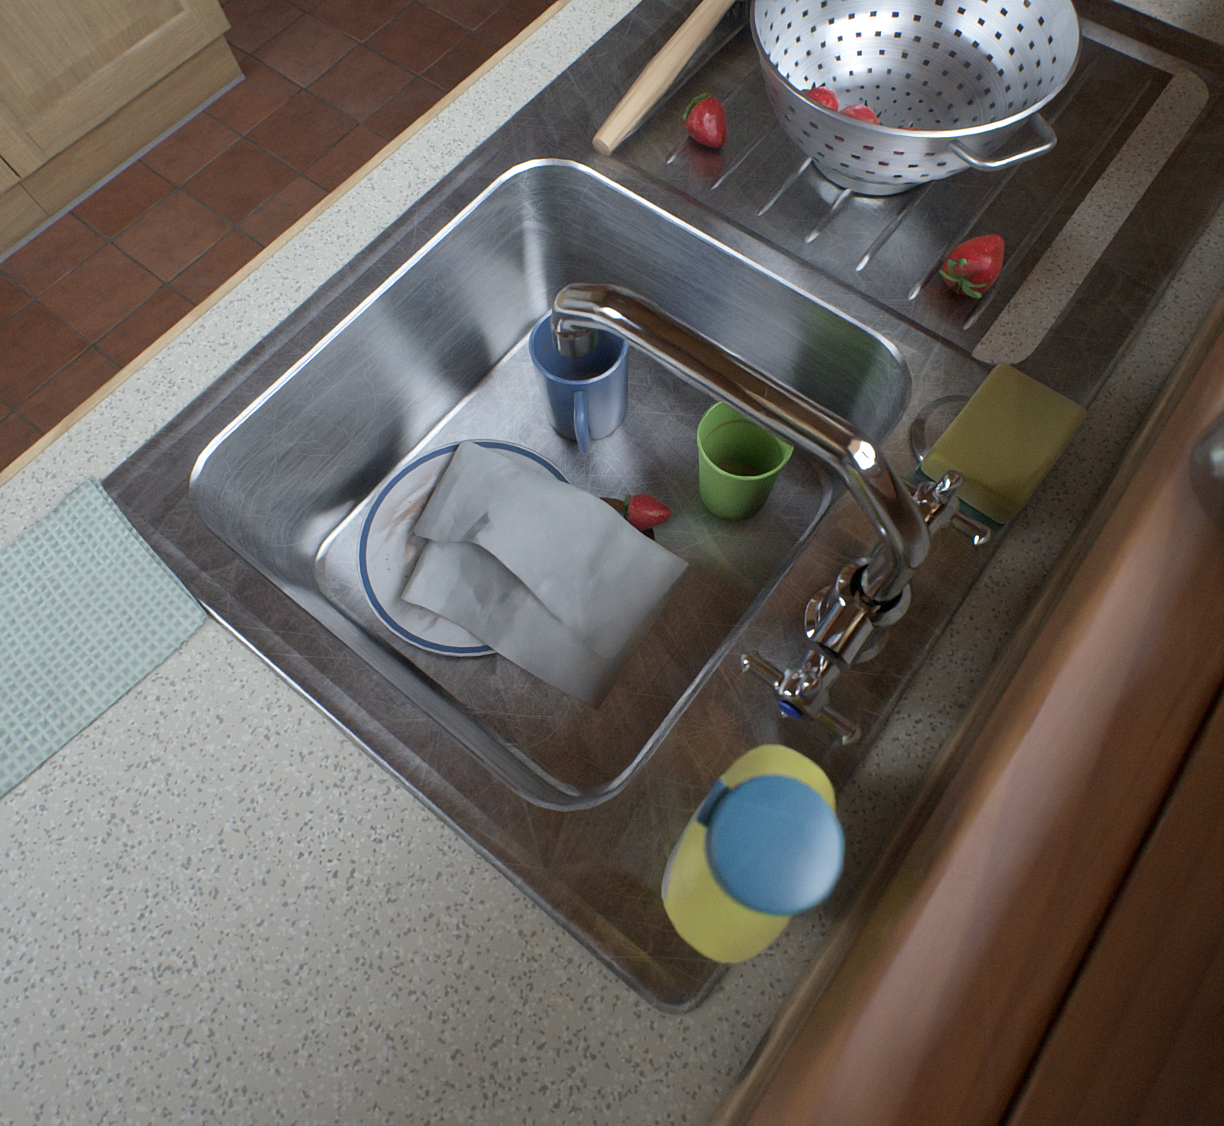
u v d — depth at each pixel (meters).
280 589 0.490
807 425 0.323
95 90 1.658
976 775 0.245
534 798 0.441
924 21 0.610
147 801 0.443
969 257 0.539
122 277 1.735
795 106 0.520
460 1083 0.389
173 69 1.820
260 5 2.069
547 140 0.626
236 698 0.464
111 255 1.759
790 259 0.576
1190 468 0.278
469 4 2.054
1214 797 0.236
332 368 0.576
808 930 0.412
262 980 0.408
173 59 1.747
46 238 1.782
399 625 0.630
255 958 0.412
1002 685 0.436
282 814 0.439
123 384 0.549
